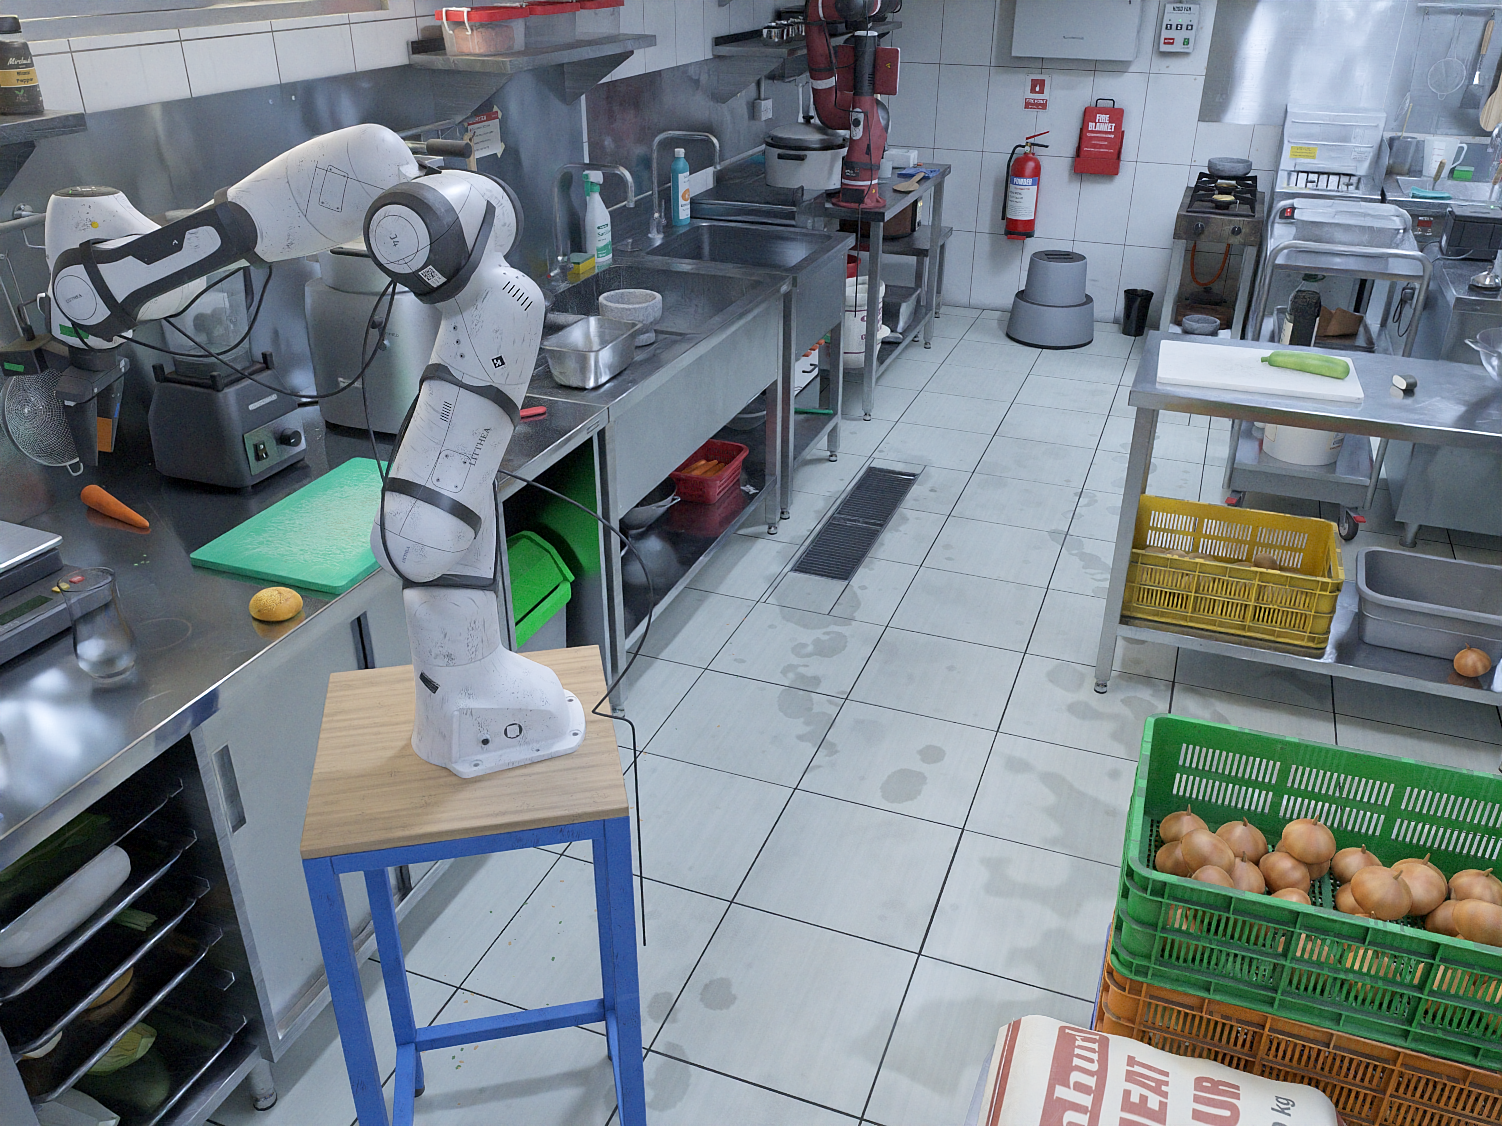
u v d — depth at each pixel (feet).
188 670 5.631
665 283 12.319
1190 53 18.314
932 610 11.818
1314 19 17.560
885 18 18.730
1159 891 5.321
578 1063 7.092
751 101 16.298
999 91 19.503
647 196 13.771
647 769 9.564
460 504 4.429
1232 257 19.336
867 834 8.898
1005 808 9.172
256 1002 6.361
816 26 14.538
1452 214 13.035
